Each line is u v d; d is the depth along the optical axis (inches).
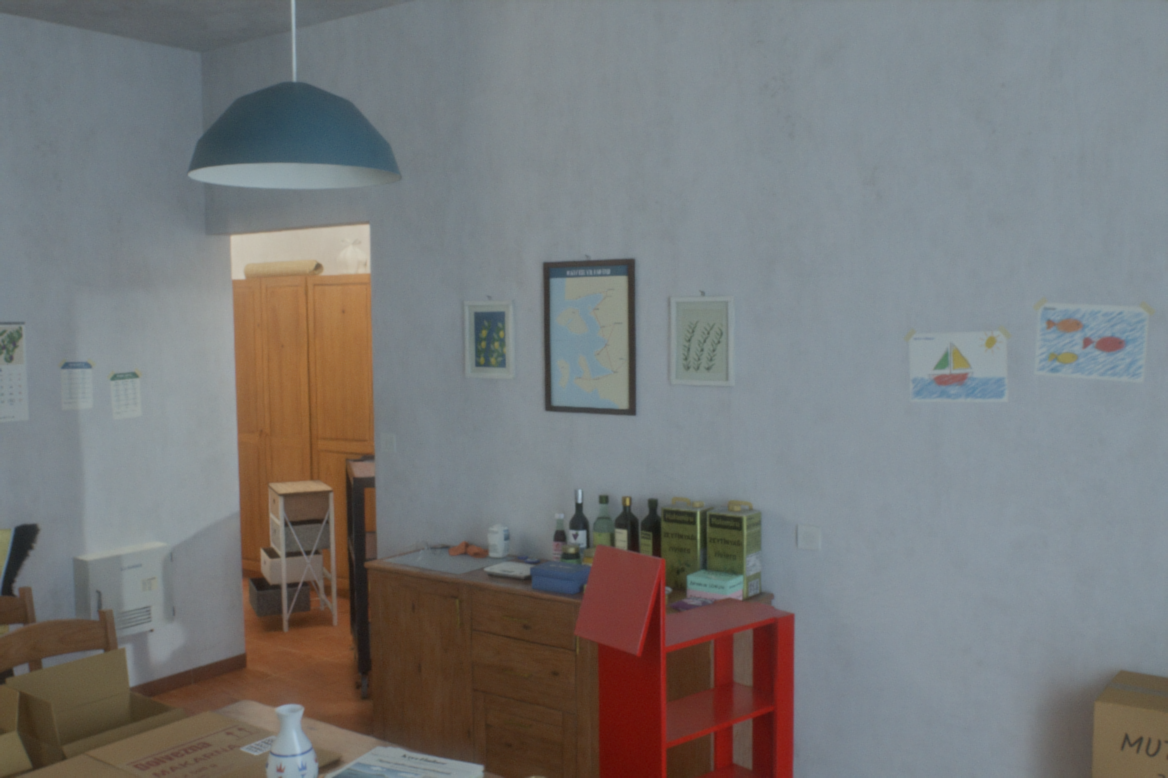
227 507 220.13
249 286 291.28
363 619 202.61
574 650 147.39
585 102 160.97
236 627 222.64
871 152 136.86
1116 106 120.41
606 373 161.54
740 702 119.49
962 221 130.98
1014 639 130.41
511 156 169.42
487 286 173.74
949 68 130.66
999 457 130.20
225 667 220.23
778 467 146.86
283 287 283.81
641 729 109.40
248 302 292.04
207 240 214.40
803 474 144.85
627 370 159.41
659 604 106.46
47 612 190.04
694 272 152.35
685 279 153.23
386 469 189.15
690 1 150.04
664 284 155.22
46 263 188.13
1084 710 126.23
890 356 137.12
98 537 197.58
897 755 139.66
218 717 112.79
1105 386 122.95
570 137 162.88
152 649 207.11
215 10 182.37
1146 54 118.30
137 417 203.31
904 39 133.54
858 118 137.54
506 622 153.44
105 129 196.11
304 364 280.58
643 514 159.61
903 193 134.87
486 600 155.30
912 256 134.73
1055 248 125.11
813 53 140.38
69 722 120.29
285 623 249.67
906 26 133.29
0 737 104.51
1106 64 120.70
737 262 148.47
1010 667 130.86
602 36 158.57
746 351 148.53
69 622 128.03
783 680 118.42
